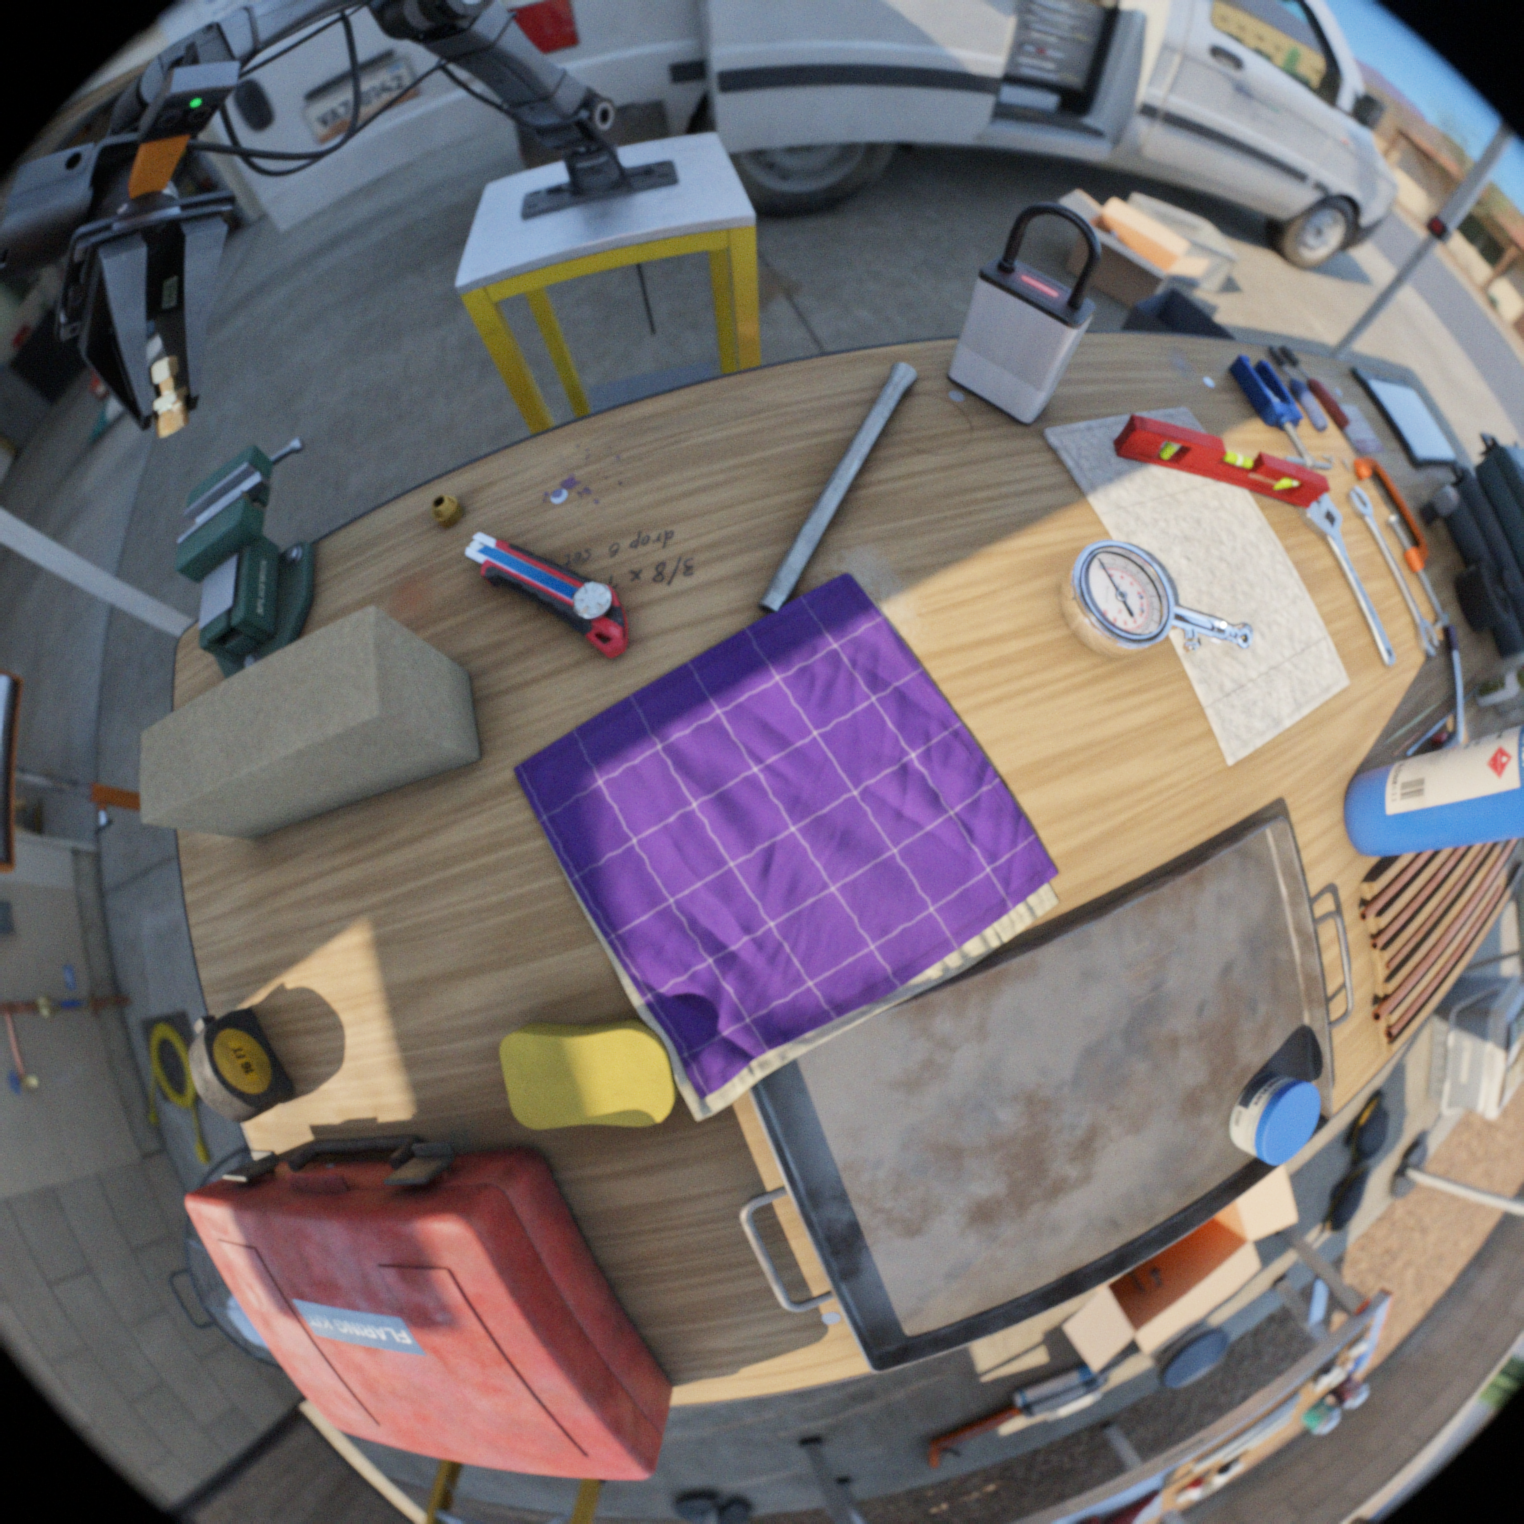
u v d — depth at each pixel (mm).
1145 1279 792
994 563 379
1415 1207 792
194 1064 248
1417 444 421
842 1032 322
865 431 382
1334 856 338
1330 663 363
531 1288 215
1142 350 430
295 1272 191
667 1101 290
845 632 367
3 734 337
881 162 1246
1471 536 369
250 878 340
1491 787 188
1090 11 578
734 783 350
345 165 744
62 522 1382
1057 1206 295
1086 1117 308
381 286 1465
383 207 1655
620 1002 329
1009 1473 721
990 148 1209
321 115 533
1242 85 599
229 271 1723
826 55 723
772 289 1360
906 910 335
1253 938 326
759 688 360
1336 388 445
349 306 1452
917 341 422
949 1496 705
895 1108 313
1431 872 313
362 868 343
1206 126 876
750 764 352
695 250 482
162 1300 496
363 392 1333
